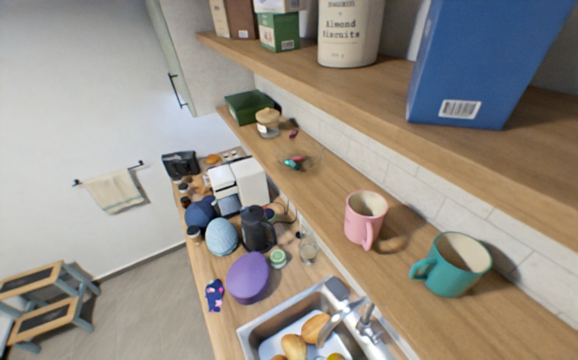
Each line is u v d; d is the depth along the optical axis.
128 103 1.474
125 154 1.629
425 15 0.396
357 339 0.876
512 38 0.184
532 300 0.396
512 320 0.376
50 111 1.320
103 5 1.193
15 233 1.575
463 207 0.451
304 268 1.111
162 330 1.782
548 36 0.176
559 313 0.374
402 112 0.272
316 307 1.103
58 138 1.404
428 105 0.234
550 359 0.336
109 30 1.254
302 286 1.046
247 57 0.546
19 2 1.065
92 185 1.580
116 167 1.648
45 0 1.097
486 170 0.186
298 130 0.912
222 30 0.788
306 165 0.733
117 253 2.037
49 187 1.522
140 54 1.370
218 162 1.847
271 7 0.523
